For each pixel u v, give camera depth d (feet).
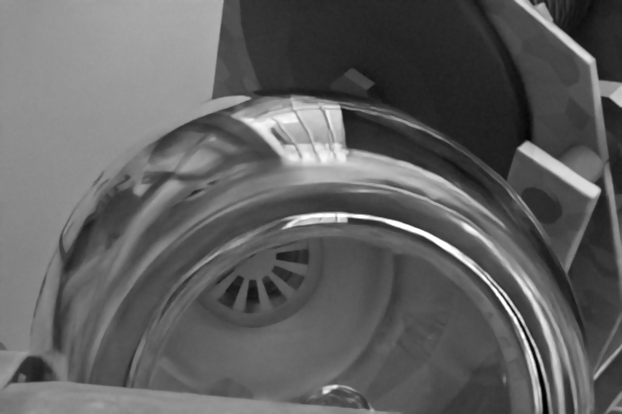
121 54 2.054
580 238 1.039
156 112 1.977
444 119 1.119
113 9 2.121
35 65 2.024
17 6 2.109
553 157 1.011
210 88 2.019
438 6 1.049
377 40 1.119
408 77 1.118
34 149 1.910
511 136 1.084
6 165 1.886
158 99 1.995
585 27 1.328
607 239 1.098
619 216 1.253
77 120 1.954
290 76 1.254
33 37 2.064
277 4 1.203
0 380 0.385
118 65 2.037
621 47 1.309
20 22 2.084
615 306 1.146
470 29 1.041
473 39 1.045
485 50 1.043
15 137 1.923
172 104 1.990
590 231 1.108
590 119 1.025
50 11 2.107
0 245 1.791
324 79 1.214
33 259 1.779
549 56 1.016
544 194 1.014
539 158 1.008
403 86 1.131
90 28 2.087
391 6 1.084
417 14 1.069
